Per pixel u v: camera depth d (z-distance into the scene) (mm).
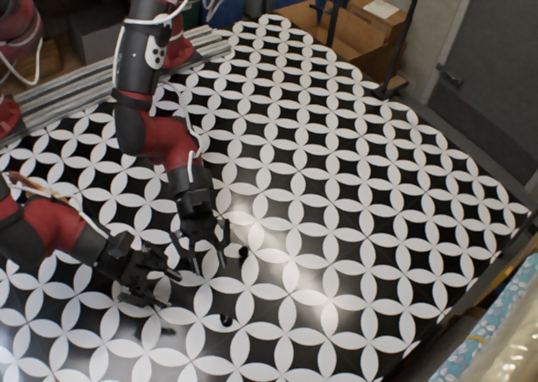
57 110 1226
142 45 788
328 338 928
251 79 1478
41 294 903
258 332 920
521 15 1962
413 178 1269
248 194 1159
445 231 1155
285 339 917
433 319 980
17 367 783
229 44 1533
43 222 700
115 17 2560
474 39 2287
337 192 1199
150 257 1005
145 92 813
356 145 1328
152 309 923
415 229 1148
